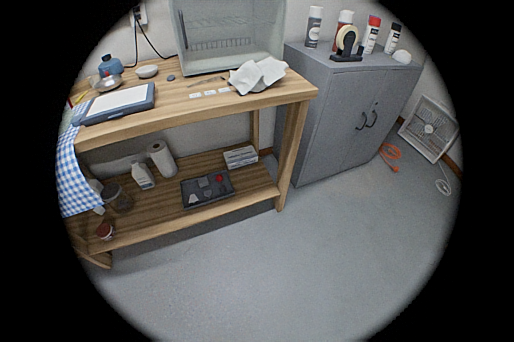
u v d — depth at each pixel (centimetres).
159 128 45.1
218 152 129.5
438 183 143.2
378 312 82.9
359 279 95.9
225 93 52.3
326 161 124.8
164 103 48.5
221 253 105.9
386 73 83.8
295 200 131.5
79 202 41.4
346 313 84.4
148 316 80.5
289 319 83.7
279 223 119.5
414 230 114.8
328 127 97.8
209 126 119.4
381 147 173.3
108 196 84.2
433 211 124.3
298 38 98.1
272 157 160.6
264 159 158.8
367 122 109.4
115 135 41.3
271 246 109.4
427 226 116.2
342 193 136.2
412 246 107.2
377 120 112.4
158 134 108.7
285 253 106.7
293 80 59.6
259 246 109.3
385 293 89.5
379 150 169.0
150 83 52.2
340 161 133.3
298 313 85.5
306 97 56.6
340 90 81.0
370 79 82.8
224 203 101.9
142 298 86.4
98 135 39.4
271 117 134.3
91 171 105.6
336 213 124.8
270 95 51.9
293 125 70.2
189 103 48.4
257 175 115.9
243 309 86.6
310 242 111.2
